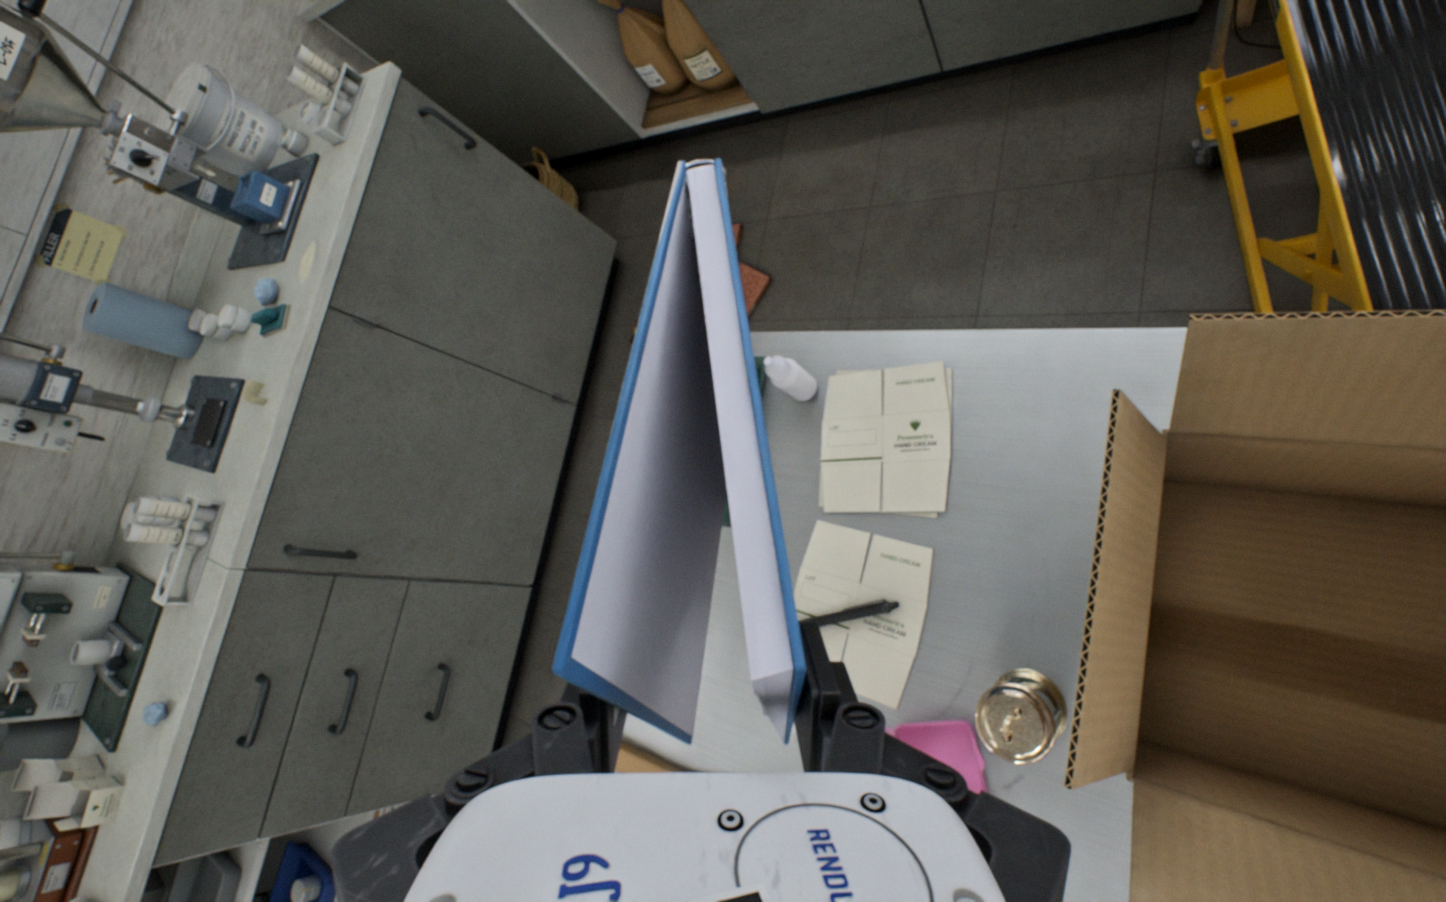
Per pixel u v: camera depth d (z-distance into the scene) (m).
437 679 1.669
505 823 0.111
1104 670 0.312
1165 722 0.467
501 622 1.826
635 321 1.990
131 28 1.591
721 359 0.158
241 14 1.775
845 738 0.146
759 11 1.514
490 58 1.905
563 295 1.909
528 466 1.857
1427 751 0.396
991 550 0.561
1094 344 0.556
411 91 1.473
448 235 1.582
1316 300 0.908
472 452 1.695
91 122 1.220
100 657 1.379
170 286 1.678
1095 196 1.417
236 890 1.381
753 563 0.131
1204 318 0.300
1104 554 0.305
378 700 1.539
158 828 1.192
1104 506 0.307
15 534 1.504
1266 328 0.292
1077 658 0.508
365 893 0.113
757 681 0.124
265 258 1.497
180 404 1.601
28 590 1.334
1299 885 0.283
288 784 1.385
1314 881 0.285
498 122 2.226
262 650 1.319
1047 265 1.437
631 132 2.124
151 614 1.359
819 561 0.641
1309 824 0.330
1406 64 0.667
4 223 1.417
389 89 1.421
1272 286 1.207
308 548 1.376
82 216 1.547
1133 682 0.348
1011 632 0.537
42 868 1.227
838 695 0.159
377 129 1.408
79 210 1.544
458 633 1.710
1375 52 0.684
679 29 1.745
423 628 1.622
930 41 1.498
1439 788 0.390
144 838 1.176
